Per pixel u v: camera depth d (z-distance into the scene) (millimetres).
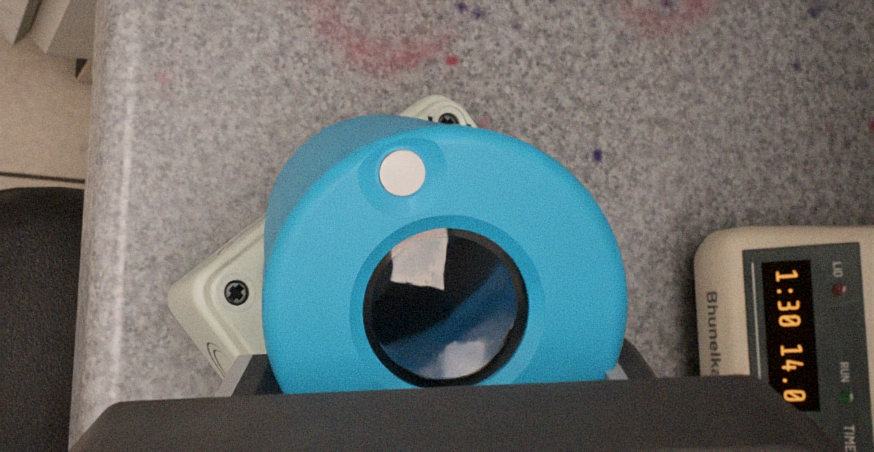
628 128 462
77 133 1310
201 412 164
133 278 397
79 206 694
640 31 467
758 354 410
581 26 459
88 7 1030
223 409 164
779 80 486
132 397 394
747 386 156
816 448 142
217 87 411
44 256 677
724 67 478
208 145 408
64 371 673
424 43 437
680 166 468
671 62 470
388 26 433
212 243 406
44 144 1298
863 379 391
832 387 396
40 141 1297
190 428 159
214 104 410
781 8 489
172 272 401
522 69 449
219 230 407
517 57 449
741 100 479
